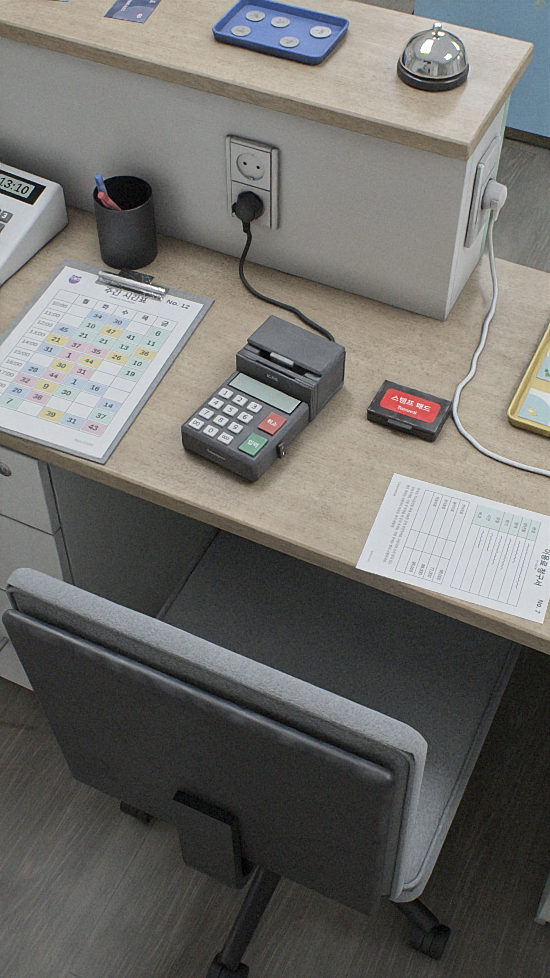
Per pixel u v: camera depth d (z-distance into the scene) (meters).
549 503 1.374
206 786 1.225
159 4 1.519
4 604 1.795
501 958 1.770
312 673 1.560
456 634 1.595
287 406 1.417
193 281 1.627
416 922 1.730
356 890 1.270
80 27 1.482
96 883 1.843
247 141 1.501
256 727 1.043
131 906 1.820
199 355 1.533
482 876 1.851
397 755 1.021
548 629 1.263
